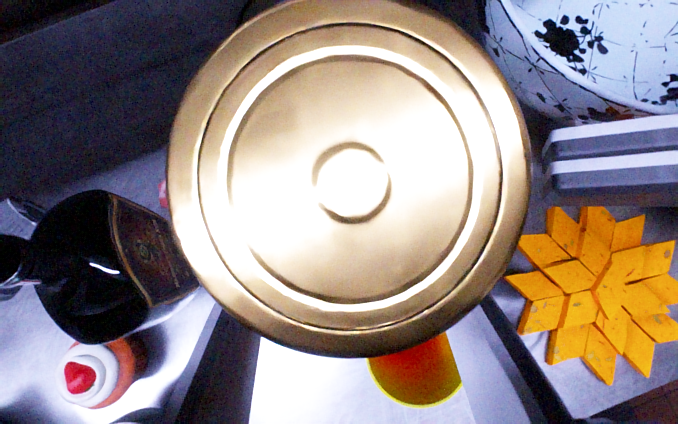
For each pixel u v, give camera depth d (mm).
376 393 374
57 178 426
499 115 74
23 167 430
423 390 279
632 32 404
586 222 382
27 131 438
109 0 347
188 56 446
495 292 385
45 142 435
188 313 395
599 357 359
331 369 380
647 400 1134
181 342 390
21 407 386
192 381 75
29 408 385
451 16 441
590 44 408
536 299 371
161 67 445
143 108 437
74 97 442
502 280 387
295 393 377
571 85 269
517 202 76
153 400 382
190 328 392
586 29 411
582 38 410
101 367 325
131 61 423
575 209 397
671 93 363
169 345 390
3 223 350
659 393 1136
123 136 432
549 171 93
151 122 433
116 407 382
